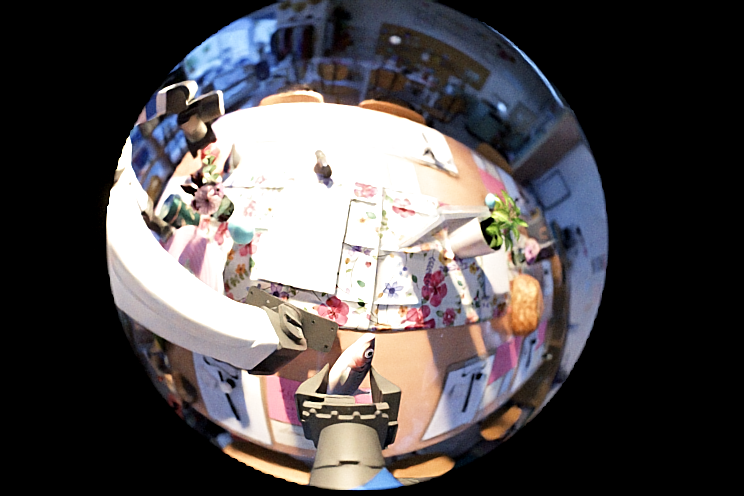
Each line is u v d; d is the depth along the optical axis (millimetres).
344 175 397
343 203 359
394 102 1186
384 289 313
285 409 177
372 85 2573
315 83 1384
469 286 344
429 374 254
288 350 125
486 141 2457
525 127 1942
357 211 364
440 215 192
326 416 73
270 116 467
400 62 2343
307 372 230
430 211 400
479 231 257
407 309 305
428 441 145
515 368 251
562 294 601
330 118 497
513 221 212
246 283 270
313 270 299
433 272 342
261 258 288
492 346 289
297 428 154
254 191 343
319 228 330
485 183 525
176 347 144
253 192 342
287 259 298
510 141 2034
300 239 316
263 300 254
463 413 188
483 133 2264
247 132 425
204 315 64
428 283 331
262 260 287
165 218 162
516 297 324
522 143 1848
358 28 1295
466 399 211
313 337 248
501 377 240
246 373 193
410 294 317
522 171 1444
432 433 160
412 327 292
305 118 474
